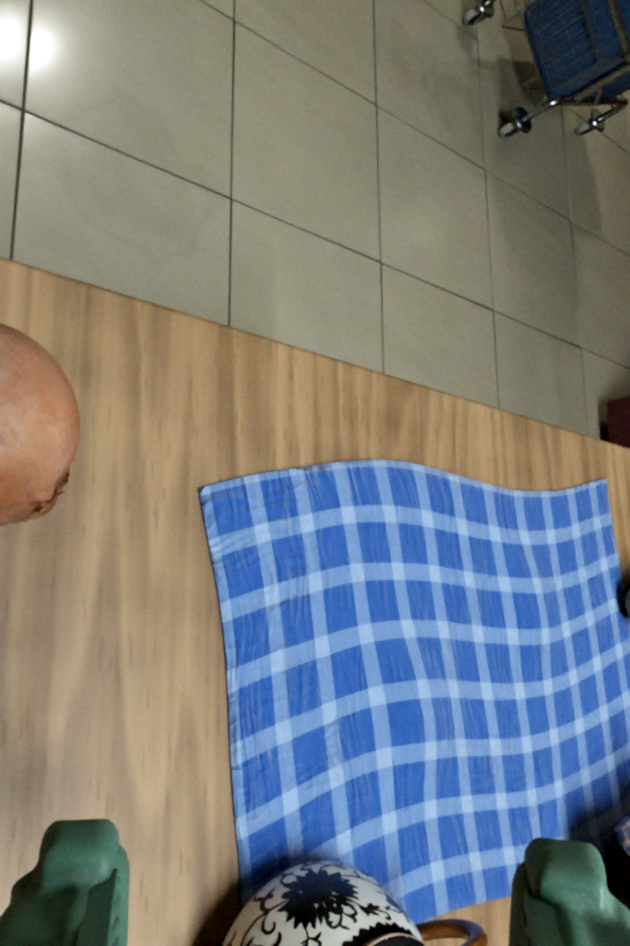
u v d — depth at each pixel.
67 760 0.315
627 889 0.513
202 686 0.359
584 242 2.408
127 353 0.363
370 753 0.413
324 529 0.420
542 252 2.241
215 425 0.388
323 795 0.391
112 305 0.362
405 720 0.426
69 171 1.319
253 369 0.409
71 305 0.349
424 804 0.432
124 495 0.350
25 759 0.305
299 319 1.598
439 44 2.086
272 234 1.589
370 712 0.417
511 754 0.487
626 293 2.528
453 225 1.989
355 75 1.842
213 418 0.388
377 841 0.407
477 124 2.138
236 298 1.502
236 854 0.356
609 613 0.583
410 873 0.418
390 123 1.895
